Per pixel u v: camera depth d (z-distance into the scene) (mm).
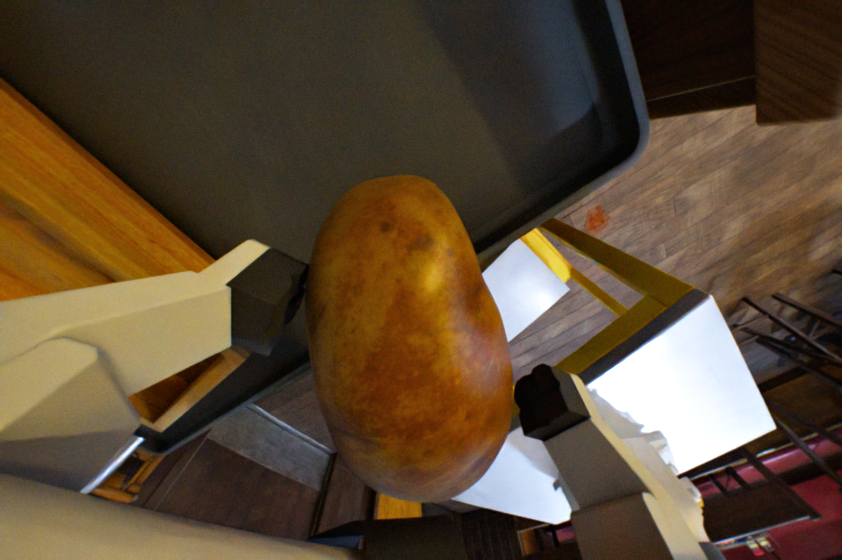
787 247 1018
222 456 1206
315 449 1688
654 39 118
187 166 130
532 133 128
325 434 1640
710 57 101
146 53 103
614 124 122
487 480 330
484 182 141
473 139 129
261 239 153
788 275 1099
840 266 1080
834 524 1155
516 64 112
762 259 1048
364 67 112
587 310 1164
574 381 70
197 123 120
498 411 57
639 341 211
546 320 1185
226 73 110
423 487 52
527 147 131
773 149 807
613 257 285
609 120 123
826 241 1005
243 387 223
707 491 1471
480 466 62
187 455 1045
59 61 102
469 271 50
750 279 1104
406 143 130
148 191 135
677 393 247
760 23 76
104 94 110
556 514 429
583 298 1129
